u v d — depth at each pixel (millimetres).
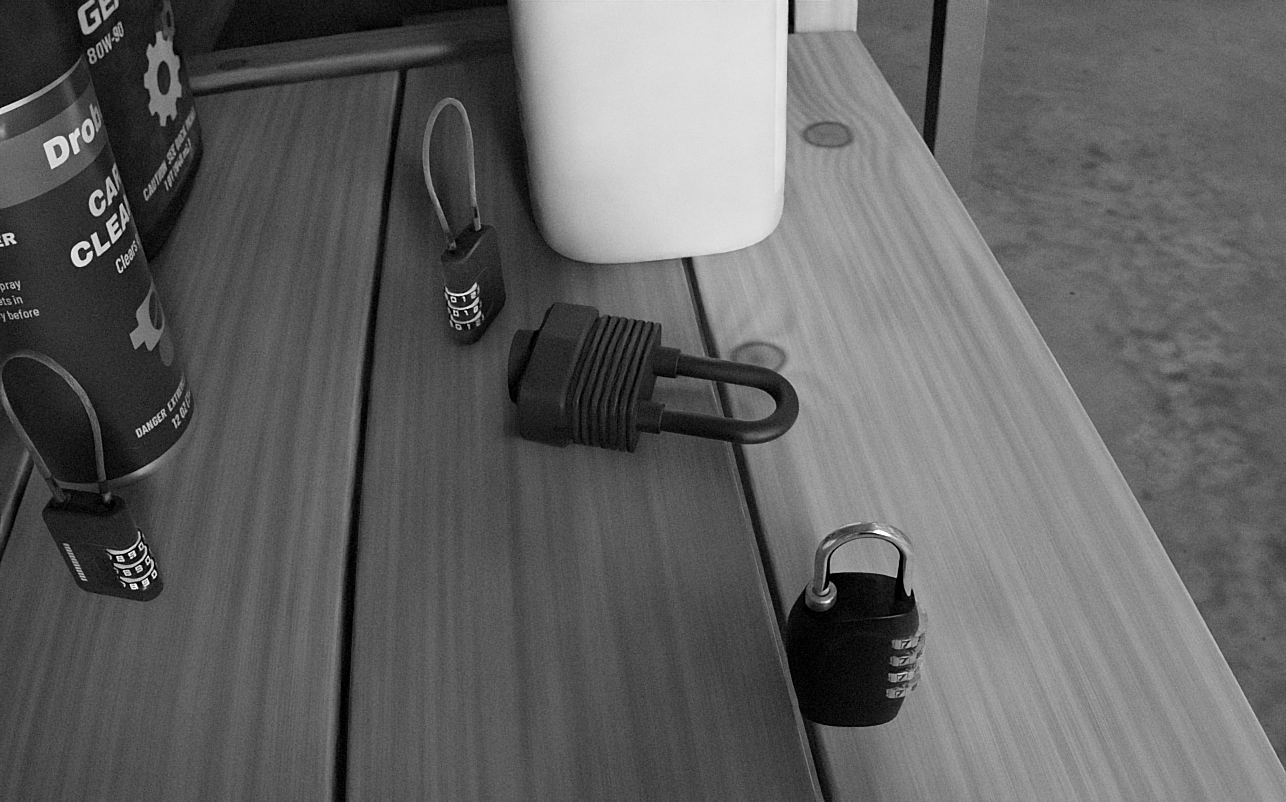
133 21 472
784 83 487
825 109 622
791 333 475
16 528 384
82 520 339
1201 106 1188
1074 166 1081
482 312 465
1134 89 1211
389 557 381
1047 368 460
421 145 591
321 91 641
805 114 617
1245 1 1425
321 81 651
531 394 403
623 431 409
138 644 349
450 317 462
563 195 485
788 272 507
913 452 424
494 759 325
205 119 618
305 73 677
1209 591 696
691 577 378
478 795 315
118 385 382
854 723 334
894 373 457
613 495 405
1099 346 877
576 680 347
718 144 477
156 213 500
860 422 435
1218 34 1337
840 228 534
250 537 386
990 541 391
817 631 309
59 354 363
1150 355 870
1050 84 1212
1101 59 1266
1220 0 1422
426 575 376
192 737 324
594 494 405
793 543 390
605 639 359
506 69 658
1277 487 764
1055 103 1179
